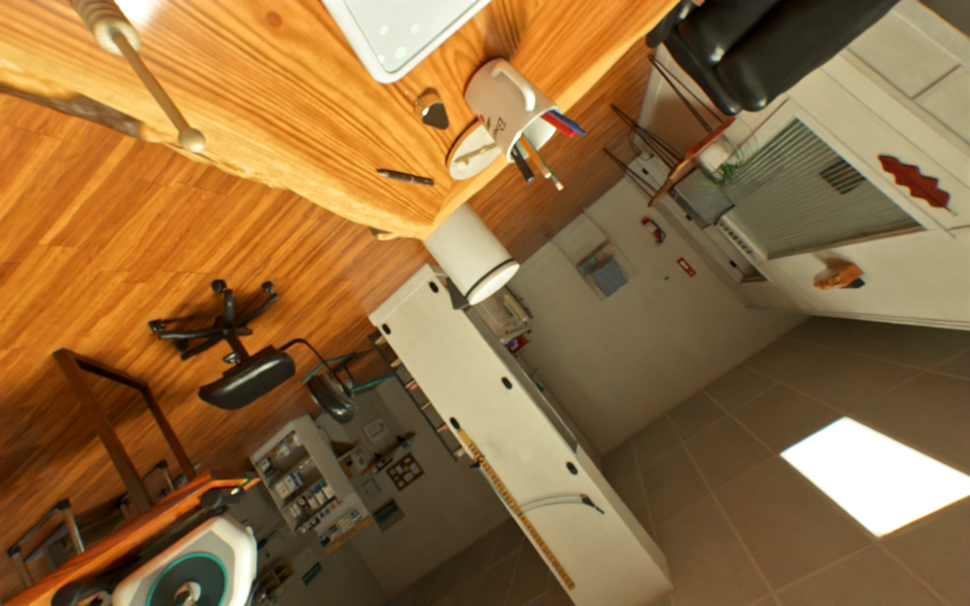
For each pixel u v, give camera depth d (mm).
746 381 5036
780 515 2868
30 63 239
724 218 4059
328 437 6001
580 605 3112
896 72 1751
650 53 2889
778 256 3712
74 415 1995
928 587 1960
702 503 3549
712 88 1071
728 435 4227
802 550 2530
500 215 3738
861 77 1790
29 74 243
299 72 347
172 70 285
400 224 713
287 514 5131
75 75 255
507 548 5568
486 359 3348
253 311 2035
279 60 328
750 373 5156
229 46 296
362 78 396
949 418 2681
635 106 3659
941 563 2014
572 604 3568
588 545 3099
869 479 2650
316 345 3410
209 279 1789
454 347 3430
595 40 624
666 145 4002
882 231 2438
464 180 734
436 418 6955
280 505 5138
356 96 410
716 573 2805
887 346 3760
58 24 233
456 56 455
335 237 2186
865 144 2029
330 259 2350
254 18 291
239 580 1502
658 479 4418
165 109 218
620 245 6116
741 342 5639
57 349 1563
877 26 1772
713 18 980
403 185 612
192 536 1522
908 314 2748
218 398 1719
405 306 3565
